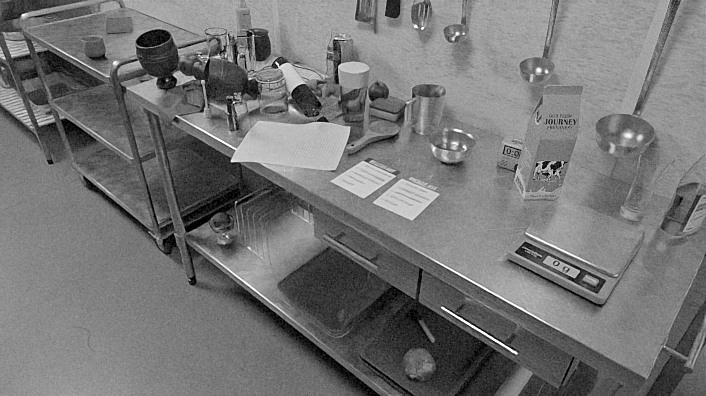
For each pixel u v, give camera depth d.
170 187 1.839
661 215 1.110
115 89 1.773
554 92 1.034
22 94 2.641
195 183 2.431
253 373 1.796
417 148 1.333
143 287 2.128
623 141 1.156
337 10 1.605
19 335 1.916
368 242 1.137
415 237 1.037
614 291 0.921
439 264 0.975
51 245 2.334
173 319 1.990
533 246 0.980
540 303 0.894
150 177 2.467
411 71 1.512
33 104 2.957
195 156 2.634
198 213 2.324
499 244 1.023
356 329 1.627
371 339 1.534
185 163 2.576
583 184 1.206
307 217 2.099
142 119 2.236
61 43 2.035
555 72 1.220
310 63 1.801
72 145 3.078
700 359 1.874
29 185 2.725
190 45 1.922
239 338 1.920
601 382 0.861
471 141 1.279
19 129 3.232
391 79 1.579
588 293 0.887
